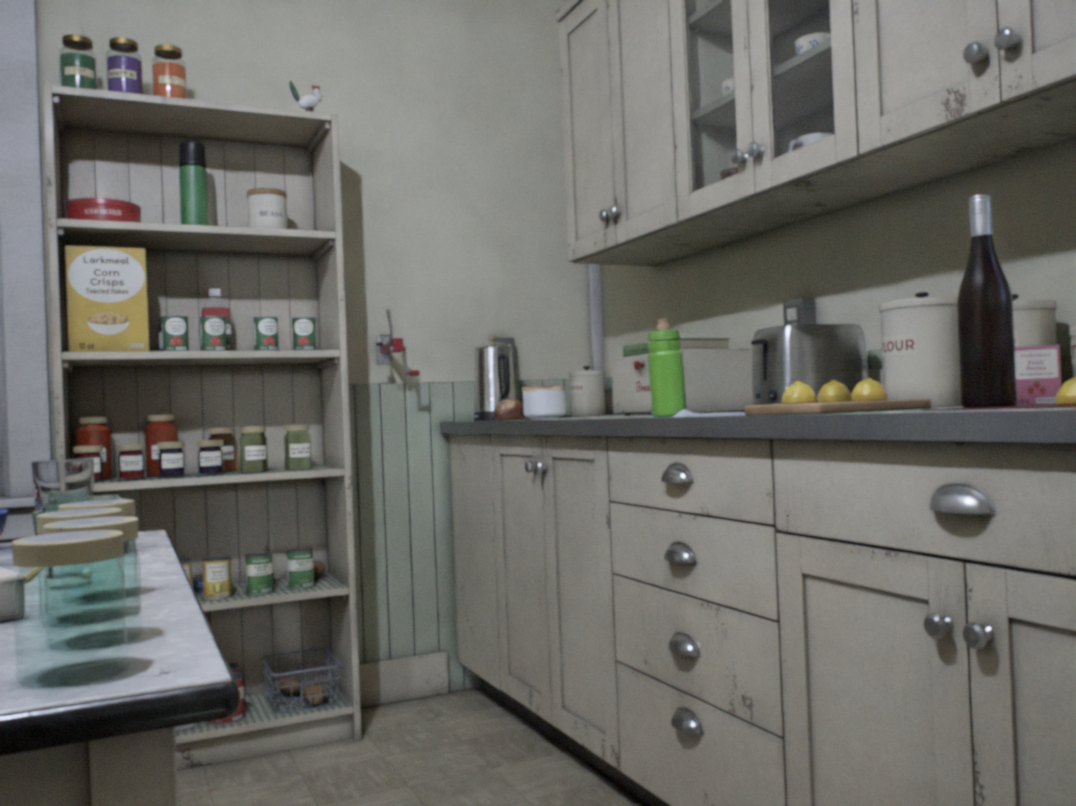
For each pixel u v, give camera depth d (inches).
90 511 33.12
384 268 118.77
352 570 104.21
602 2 102.70
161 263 107.08
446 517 121.61
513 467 102.73
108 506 36.17
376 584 117.42
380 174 118.82
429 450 120.78
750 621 64.15
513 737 103.13
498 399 114.61
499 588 106.94
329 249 107.29
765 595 62.55
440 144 122.38
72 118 100.50
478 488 112.14
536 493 96.51
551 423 89.77
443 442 121.67
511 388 115.87
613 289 127.92
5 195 100.23
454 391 122.47
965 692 47.86
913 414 48.84
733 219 90.00
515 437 101.15
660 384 74.88
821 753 58.45
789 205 84.60
